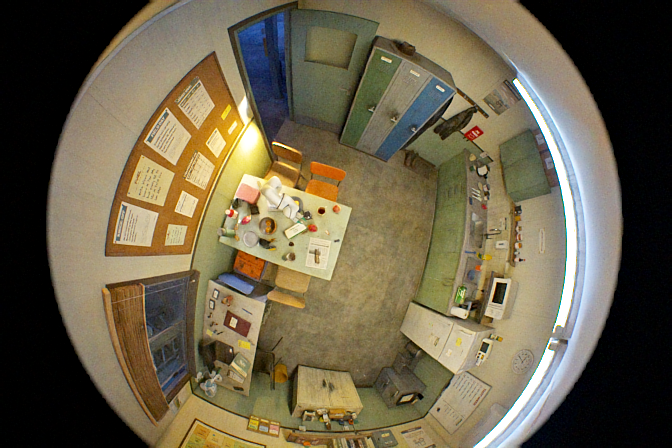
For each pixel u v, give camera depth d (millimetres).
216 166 1076
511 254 1224
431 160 2732
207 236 1253
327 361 2144
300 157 1685
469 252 1732
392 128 1875
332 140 2606
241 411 909
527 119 792
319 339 2184
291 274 1831
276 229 1587
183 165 709
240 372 1078
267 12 446
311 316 2218
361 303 2357
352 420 1159
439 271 2104
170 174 621
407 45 833
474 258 1770
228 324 1348
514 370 520
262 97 2518
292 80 1602
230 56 562
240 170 1517
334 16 677
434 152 2488
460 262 1721
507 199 1543
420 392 1571
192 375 873
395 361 2302
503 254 1463
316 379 1771
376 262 2471
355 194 2547
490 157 1842
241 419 778
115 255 284
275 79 2041
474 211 1858
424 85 1084
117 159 225
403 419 1184
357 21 706
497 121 1198
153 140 404
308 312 2220
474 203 1882
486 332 1091
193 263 1086
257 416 917
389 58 940
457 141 1979
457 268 1776
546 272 710
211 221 1267
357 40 934
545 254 783
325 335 2208
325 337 2203
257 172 1966
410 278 2533
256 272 1740
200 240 1148
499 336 1028
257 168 1919
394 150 2305
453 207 2181
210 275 1423
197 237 1089
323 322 2232
